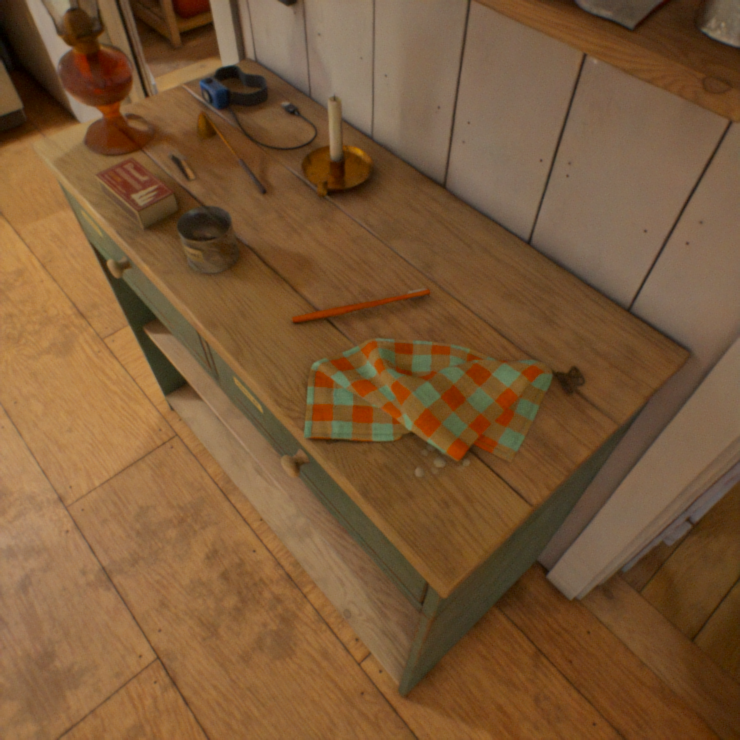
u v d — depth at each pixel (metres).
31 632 1.363
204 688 1.300
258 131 1.061
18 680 1.306
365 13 0.908
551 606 1.408
